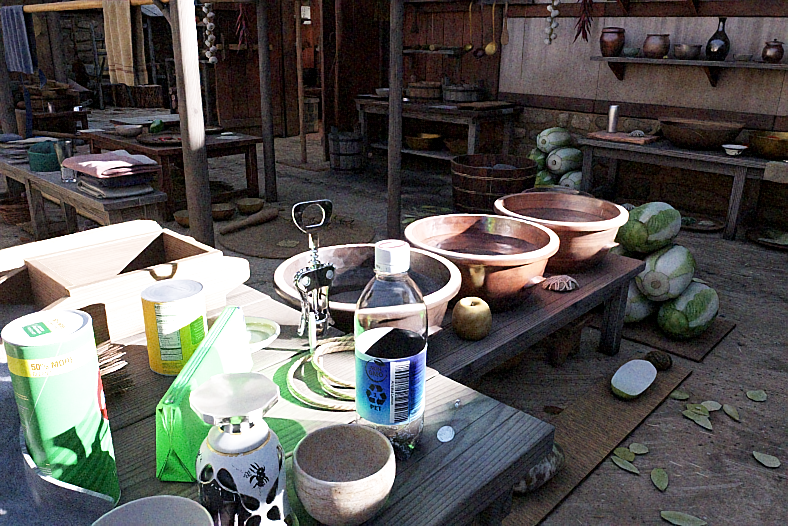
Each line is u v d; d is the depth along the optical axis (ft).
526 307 5.544
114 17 8.469
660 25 12.907
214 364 2.188
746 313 8.207
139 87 30.279
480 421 2.308
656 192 13.768
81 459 1.714
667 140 12.754
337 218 12.092
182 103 7.664
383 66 18.237
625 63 13.592
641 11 13.050
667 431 5.661
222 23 19.570
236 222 11.717
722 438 5.566
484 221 6.170
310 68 26.531
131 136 12.379
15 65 11.556
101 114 27.990
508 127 15.405
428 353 4.698
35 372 1.591
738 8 11.821
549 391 6.290
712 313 7.333
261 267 9.548
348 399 2.437
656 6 12.823
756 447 5.444
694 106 12.841
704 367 6.804
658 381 6.442
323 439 1.898
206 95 21.820
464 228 6.183
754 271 9.761
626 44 13.477
